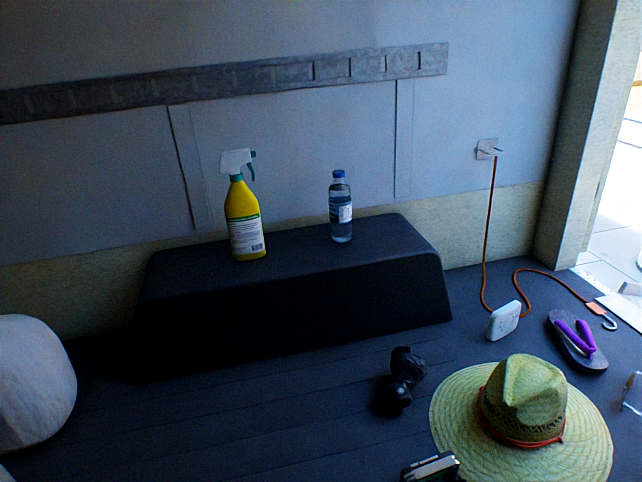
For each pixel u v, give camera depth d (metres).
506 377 0.839
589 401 0.952
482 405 0.884
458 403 0.948
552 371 0.873
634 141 4.225
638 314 1.194
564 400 0.812
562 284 1.353
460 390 0.983
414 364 0.978
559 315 1.181
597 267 2.404
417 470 0.756
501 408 0.818
